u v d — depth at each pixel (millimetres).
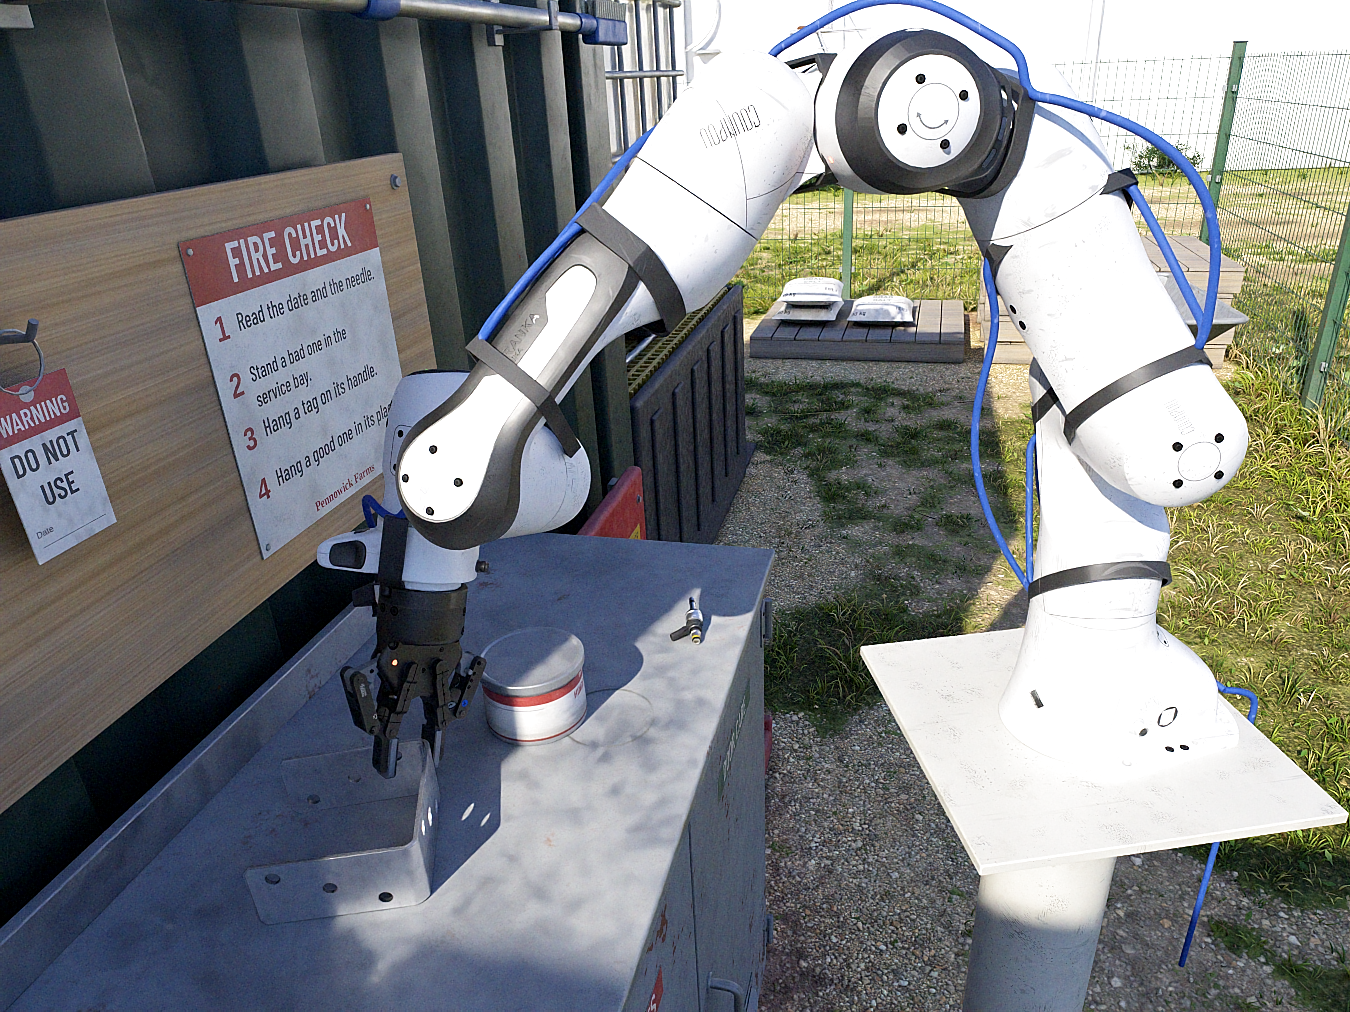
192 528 802
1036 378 848
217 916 728
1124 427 693
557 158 1699
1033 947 992
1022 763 877
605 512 1813
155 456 757
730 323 3316
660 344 2781
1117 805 821
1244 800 817
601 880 743
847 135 610
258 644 988
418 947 693
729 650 1032
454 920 714
